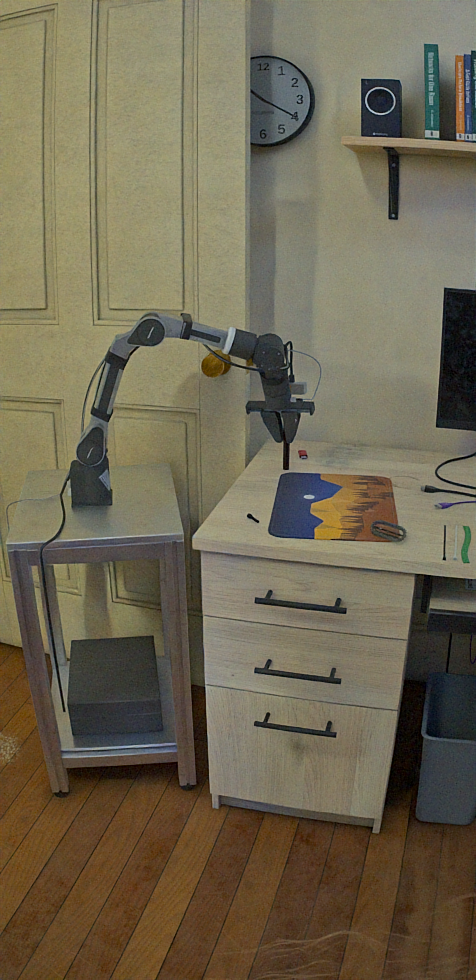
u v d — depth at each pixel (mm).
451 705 1736
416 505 1532
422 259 1770
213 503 1918
